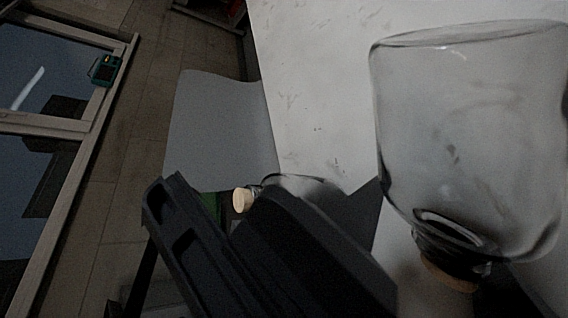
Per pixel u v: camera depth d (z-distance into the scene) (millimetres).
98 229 779
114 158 944
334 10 221
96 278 704
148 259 64
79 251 722
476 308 68
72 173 903
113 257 753
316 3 250
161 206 67
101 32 1441
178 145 591
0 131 887
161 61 1435
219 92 750
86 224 771
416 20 147
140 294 58
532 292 61
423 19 144
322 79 210
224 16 2269
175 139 599
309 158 198
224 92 757
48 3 1278
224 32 2067
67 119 1001
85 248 733
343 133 174
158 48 1496
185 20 1869
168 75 1390
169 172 538
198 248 57
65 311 635
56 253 695
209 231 58
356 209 66
